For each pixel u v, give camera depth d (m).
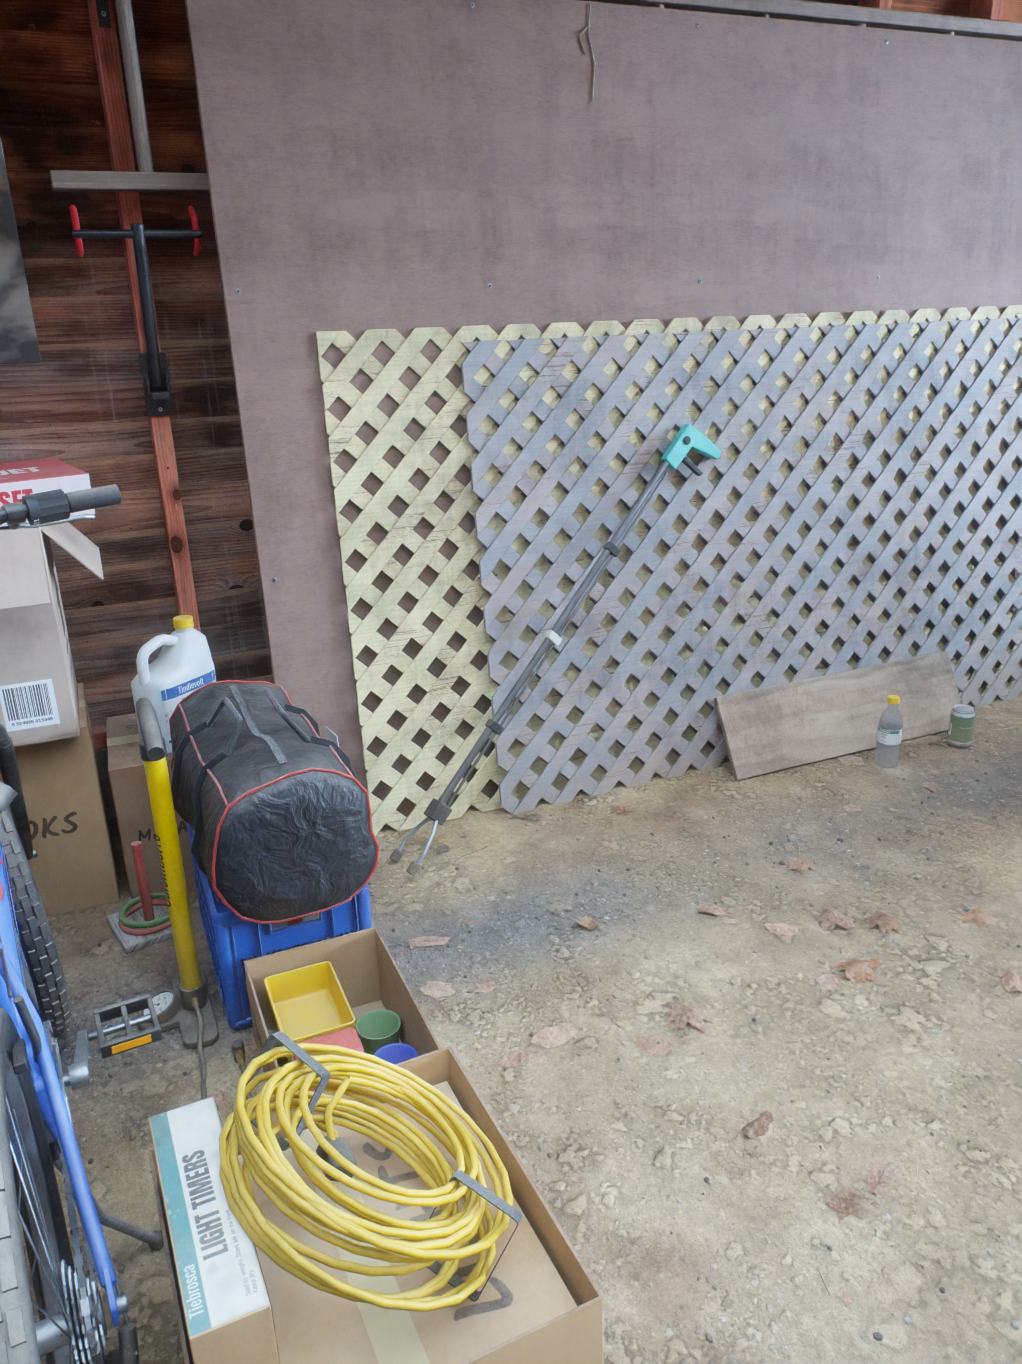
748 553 2.831
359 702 2.501
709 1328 1.343
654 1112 1.697
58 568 2.455
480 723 2.644
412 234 2.328
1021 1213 1.496
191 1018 1.930
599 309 2.551
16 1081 1.159
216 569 2.604
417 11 2.223
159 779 1.782
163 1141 1.143
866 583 3.015
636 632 2.741
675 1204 1.523
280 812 1.711
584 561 2.674
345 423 2.348
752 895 2.302
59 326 2.294
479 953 2.127
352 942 1.914
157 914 2.255
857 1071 1.774
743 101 2.577
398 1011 1.849
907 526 3.039
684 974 2.040
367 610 2.491
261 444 2.302
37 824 2.212
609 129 2.455
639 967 2.062
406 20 2.218
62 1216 1.265
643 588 2.718
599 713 2.732
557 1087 1.754
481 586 2.566
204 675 2.317
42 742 2.162
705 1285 1.401
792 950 2.105
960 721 2.963
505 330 2.454
